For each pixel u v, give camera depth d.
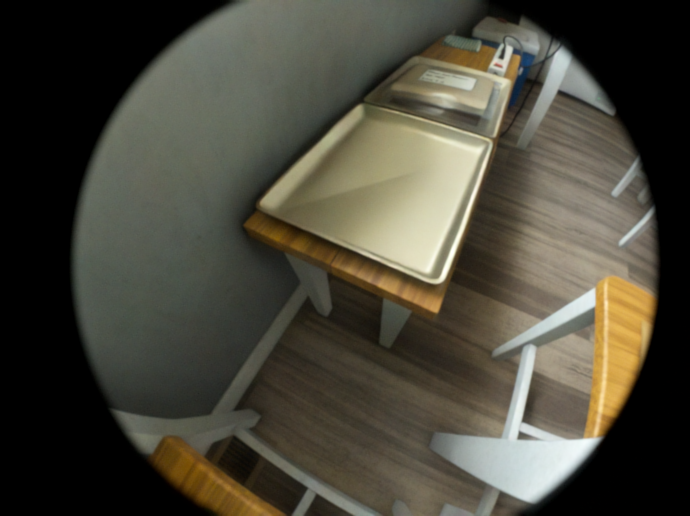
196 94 0.273
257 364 0.691
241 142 0.371
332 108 0.549
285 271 0.659
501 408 0.664
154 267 0.318
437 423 0.648
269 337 0.696
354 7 0.447
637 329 0.316
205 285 0.421
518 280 0.872
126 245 0.270
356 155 0.497
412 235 0.397
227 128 0.337
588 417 0.279
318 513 0.536
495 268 0.897
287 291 0.714
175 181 0.300
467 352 0.746
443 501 0.551
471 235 0.971
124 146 0.224
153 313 0.340
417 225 0.407
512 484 0.235
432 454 0.609
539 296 0.841
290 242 0.389
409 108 0.597
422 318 0.800
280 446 0.614
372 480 0.579
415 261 0.372
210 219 0.378
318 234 0.367
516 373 0.712
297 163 0.448
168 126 0.261
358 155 0.497
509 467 0.260
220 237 0.411
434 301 0.341
